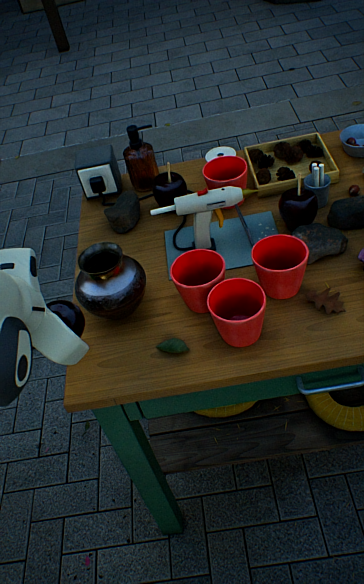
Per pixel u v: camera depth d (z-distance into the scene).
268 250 1.053
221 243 1.189
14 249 0.752
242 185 1.228
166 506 1.390
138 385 0.961
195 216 1.113
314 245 1.071
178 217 1.290
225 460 1.436
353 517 1.480
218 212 1.115
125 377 0.979
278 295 1.030
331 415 1.420
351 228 1.151
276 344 0.969
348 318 0.981
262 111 3.171
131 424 1.096
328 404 1.441
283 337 0.978
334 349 0.939
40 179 3.082
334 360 0.925
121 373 0.987
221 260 1.019
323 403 1.446
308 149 1.351
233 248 1.170
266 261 1.066
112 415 1.051
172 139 3.132
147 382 0.962
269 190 1.271
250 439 1.466
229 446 1.462
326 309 0.991
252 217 1.234
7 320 0.627
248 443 1.458
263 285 1.031
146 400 1.026
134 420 1.134
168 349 1.000
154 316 1.074
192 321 1.046
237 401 1.055
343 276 1.057
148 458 1.212
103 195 1.379
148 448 1.235
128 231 1.287
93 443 1.795
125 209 1.258
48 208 2.862
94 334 1.069
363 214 1.117
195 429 1.518
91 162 1.337
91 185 1.340
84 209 1.387
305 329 0.981
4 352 0.612
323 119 2.982
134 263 1.043
